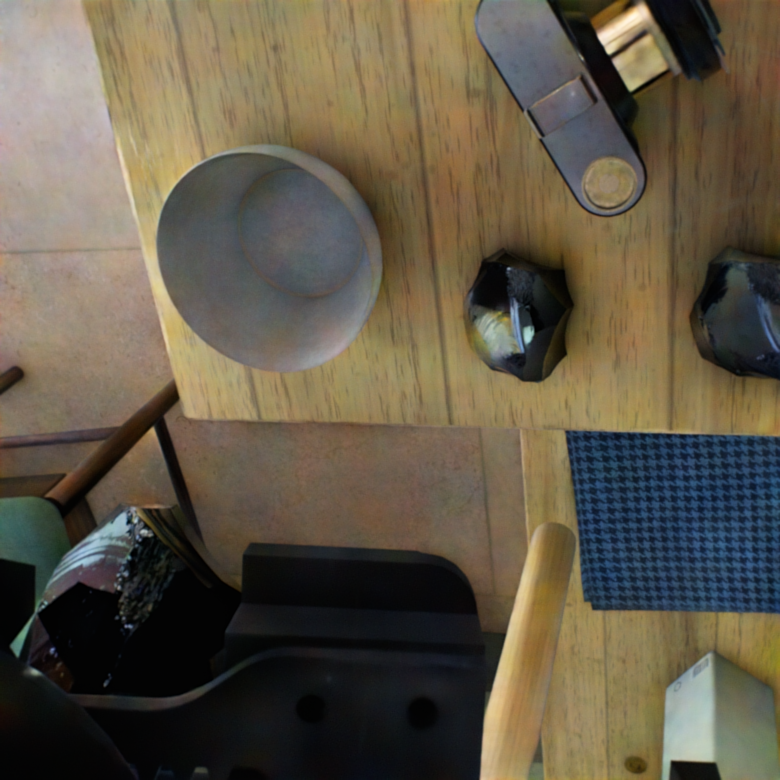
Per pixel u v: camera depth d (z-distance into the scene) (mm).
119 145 451
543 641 487
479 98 395
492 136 401
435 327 451
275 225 444
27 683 90
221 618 185
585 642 952
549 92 327
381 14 390
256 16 404
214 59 418
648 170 391
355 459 1494
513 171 406
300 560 115
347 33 398
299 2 397
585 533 885
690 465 823
